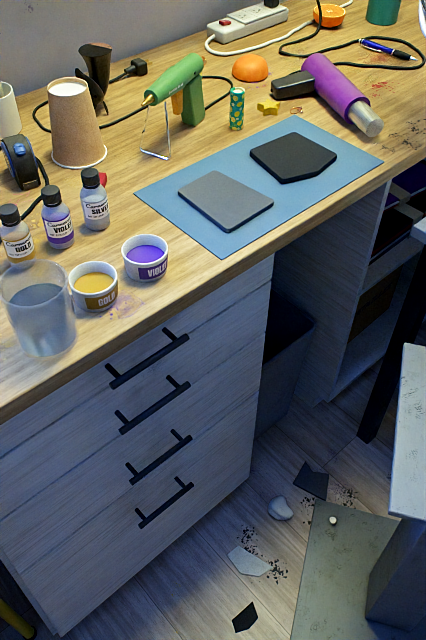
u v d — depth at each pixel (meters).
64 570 1.045
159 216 0.860
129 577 1.287
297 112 1.058
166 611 1.336
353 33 1.305
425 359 0.920
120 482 1.001
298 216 0.864
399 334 1.311
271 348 1.615
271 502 1.475
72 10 1.090
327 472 1.574
